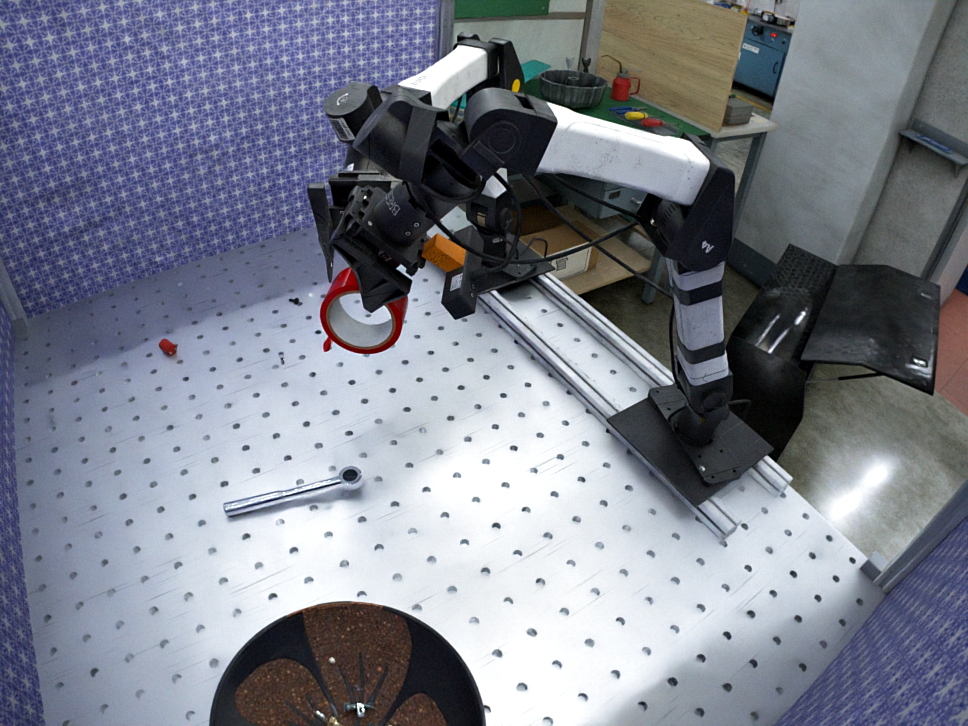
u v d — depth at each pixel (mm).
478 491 843
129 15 848
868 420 2123
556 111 540
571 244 2263
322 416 926
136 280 1168
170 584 686
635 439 887
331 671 597
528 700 625
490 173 537
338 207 723
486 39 2134
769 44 5163
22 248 966
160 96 976
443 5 1161
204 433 879
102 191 1013
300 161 1241
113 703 557
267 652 570
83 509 748
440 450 898
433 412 951
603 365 1063
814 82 2125
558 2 2188
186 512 770
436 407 959
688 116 2152
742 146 4314
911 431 2090
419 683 586
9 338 961
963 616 300
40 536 703
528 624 697
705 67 1994
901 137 2046
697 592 738
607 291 2628
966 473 1929
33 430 841
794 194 2421
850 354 1590
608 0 2236
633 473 884
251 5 969
